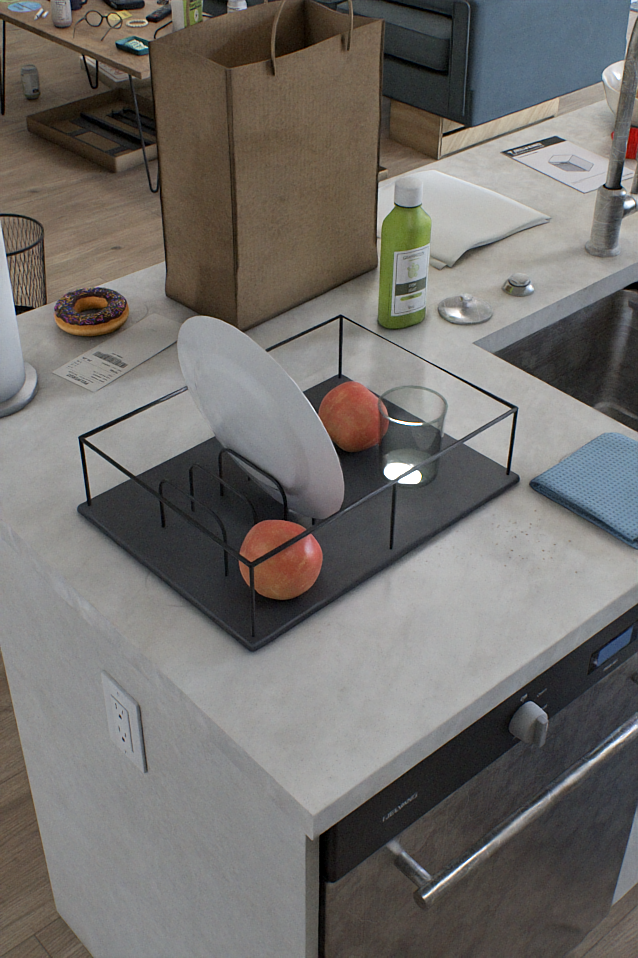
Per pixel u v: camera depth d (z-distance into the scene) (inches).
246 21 65.99
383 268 65.99
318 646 48.43
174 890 58.65
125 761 56.50
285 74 61.28
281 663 47.67
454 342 67.03
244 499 50.50
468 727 48.13
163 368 64.69
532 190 82.98
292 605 49.60
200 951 59.38
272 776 43.29
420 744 44.93
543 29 165.62
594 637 52.36
